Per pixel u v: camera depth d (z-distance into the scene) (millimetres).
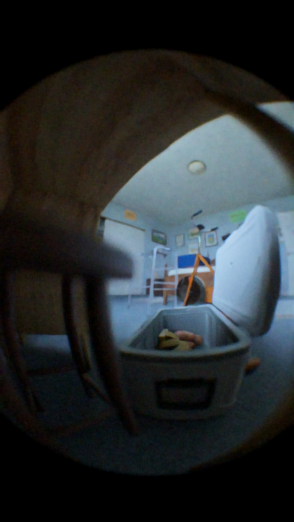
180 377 171
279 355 266
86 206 425
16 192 208
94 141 170
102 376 114
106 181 323
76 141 154
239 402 138
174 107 96
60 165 212
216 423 89
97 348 119
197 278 1257
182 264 2085
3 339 138
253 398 124
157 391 172
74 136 138
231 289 374
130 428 86
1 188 120
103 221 3742
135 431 85
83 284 133
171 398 171
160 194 2838
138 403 177
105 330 130
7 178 127
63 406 112
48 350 375
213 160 1565
